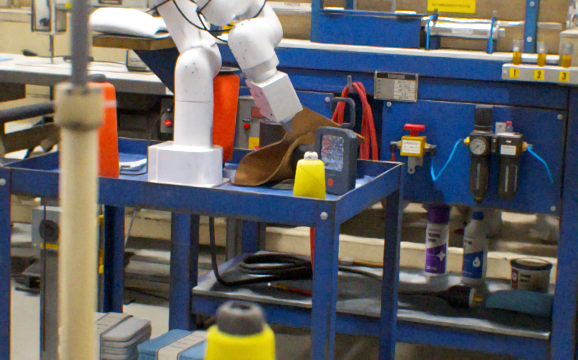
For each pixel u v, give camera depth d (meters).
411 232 4.871
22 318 4.053
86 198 0.978
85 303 0.992
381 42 3.220
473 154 3.045
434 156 3.144
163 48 3.283
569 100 3.053
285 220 2.406
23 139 5.605
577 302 3.119
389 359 2.915
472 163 3.086
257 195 2.417
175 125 2.683
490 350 3.219
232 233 4.221
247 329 0.943
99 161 2.608
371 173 2.858
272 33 2.652
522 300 3.340
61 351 1.001
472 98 3.132
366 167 2.859
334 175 2.636
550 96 3.070
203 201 2.455
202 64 2.640
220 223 4.696
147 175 2.786
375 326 3.309
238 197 2.430
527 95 3.087
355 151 2.617
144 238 5.230
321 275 2.396
